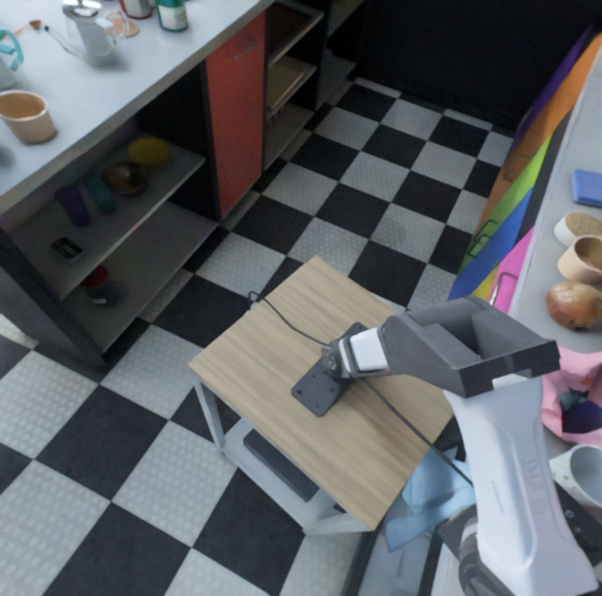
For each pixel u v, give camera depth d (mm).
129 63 1172
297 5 2019
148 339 1726
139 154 1555
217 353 781
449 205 2299
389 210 2239
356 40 2645
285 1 2026
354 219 2183
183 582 1329
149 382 1635
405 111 2701
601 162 1140
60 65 1133
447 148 2549
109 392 1601
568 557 367
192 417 1581
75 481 1440
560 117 1561
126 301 1699
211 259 1964
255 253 2007
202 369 763
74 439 1506
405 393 776
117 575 1326
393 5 2455
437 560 730
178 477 1473
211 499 1448
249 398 743
